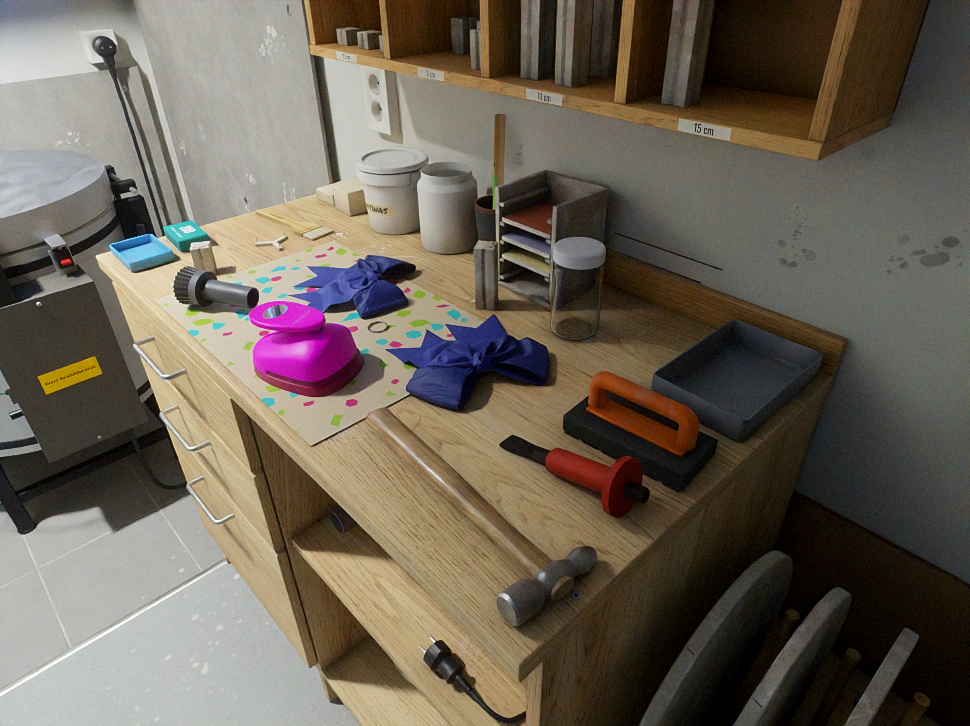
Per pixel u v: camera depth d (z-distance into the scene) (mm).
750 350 874
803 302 833
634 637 697
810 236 794
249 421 948
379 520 639
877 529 881
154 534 1747
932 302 723
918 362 758
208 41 1746
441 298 1018
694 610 828
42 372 1454
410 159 1200
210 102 1894
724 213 866
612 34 816
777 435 757
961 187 661
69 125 2066
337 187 1312
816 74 714
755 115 671
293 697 1369
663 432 696
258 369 835
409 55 1013
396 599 983
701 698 758
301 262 1131
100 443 2062
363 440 739
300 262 1131
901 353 768
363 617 958
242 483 1056
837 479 897
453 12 1036
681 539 672
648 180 933
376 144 1406
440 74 918
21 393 1442
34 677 1416
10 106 1947
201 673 1417
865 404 825
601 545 608
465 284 1056
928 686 904
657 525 627
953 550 815
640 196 954
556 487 672
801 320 845
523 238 989
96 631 1507
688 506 647
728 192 850
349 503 664
